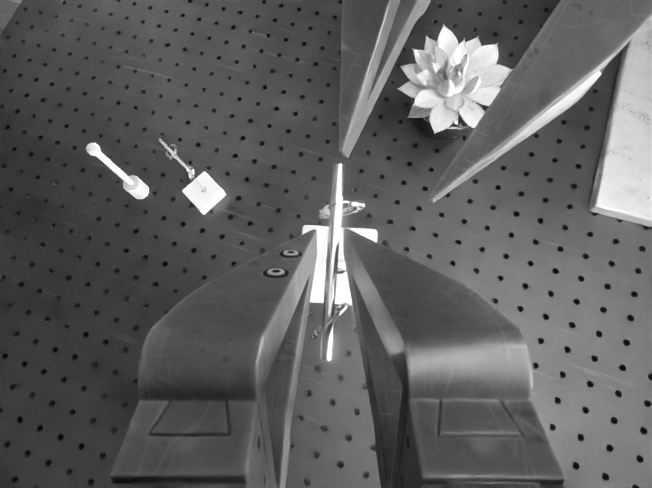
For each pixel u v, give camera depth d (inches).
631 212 18.39
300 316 4.76
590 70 4.38
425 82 18.27
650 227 18.82
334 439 17.50
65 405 18.84
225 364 2.81
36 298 20.37
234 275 3.97
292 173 21.35
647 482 16.18
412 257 19.35
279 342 3.49
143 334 19.43
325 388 18.09
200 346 2.86
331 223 5.06
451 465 2.47
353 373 18.16
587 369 17.43
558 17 4.40
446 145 20.77
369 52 5.19
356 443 17.39
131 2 25.05
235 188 21.10
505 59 21.83
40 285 20.54
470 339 2.83
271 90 22.53
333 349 18.51
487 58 18.85
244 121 22.14
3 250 21.23
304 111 22.00
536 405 17.22
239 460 2.53
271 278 3.92
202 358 2.82
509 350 2.78
